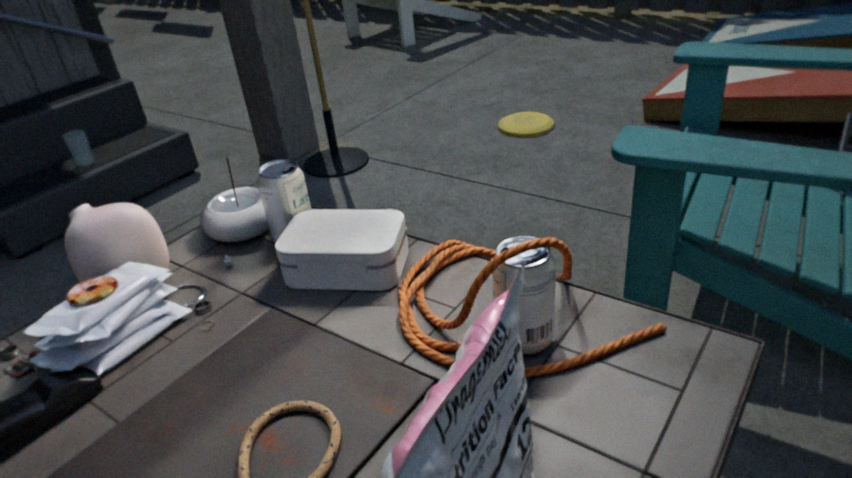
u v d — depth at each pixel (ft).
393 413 2.034
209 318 2.577
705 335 2.211
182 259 2.997
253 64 8.153
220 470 1.907
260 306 2.614
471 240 6.622
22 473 1.980
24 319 6.181
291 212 2.842
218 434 2.030
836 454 4.021
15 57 8.408
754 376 2.108
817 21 10.130
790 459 4.022
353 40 14.405
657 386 2.032
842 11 10.305
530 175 7.768
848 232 4.654
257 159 9.030
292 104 8.554
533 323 2.098
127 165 7.918
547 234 6.577
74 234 2.523
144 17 19.403
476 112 9.775
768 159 3.663
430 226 6.950
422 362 2.233
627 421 1.924
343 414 2.051
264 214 3.024
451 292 2.568
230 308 2.622
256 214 3.000
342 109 10.490
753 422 4.294
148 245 2.663
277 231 2.898
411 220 7.104
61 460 2.010
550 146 8.438
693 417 1.912
